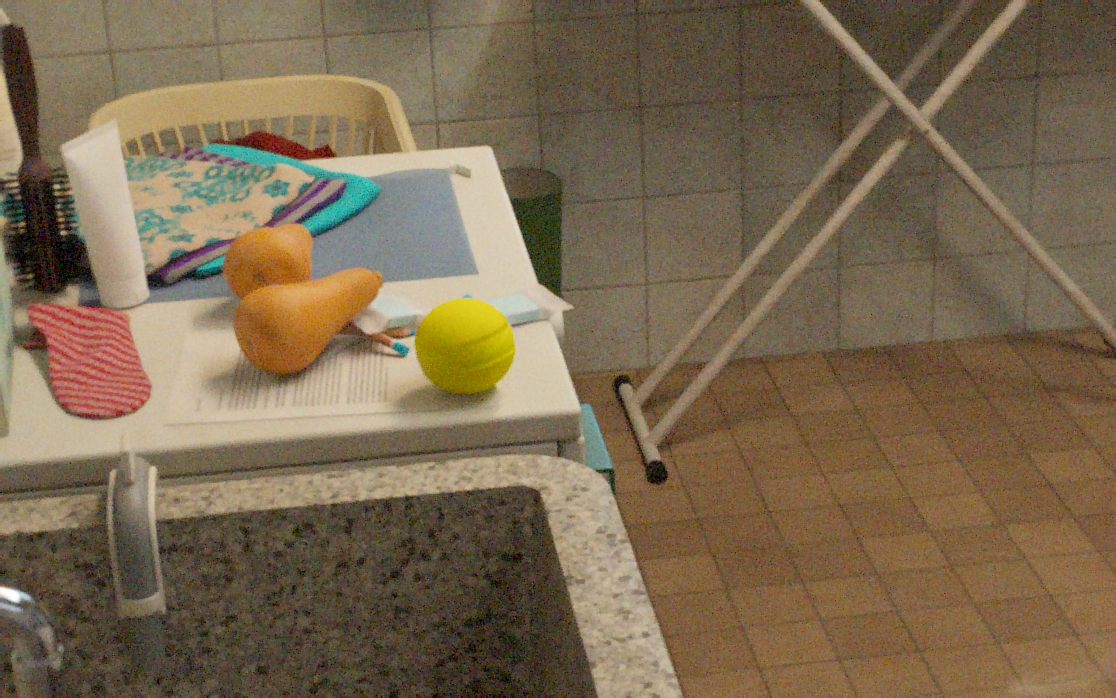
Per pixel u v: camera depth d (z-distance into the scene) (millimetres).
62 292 1858
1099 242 3664
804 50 3454
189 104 3004
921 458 3325
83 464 1584
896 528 3135
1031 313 3703
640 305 3602
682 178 3517
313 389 1665
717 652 2859
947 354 3655
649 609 1342
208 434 1604
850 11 3437
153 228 1906
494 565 1515
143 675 1510
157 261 1846
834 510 3189
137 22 3297
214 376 1693
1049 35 3497
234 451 1596
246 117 3021
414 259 1877
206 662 1513
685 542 3121
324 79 3016
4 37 1763
